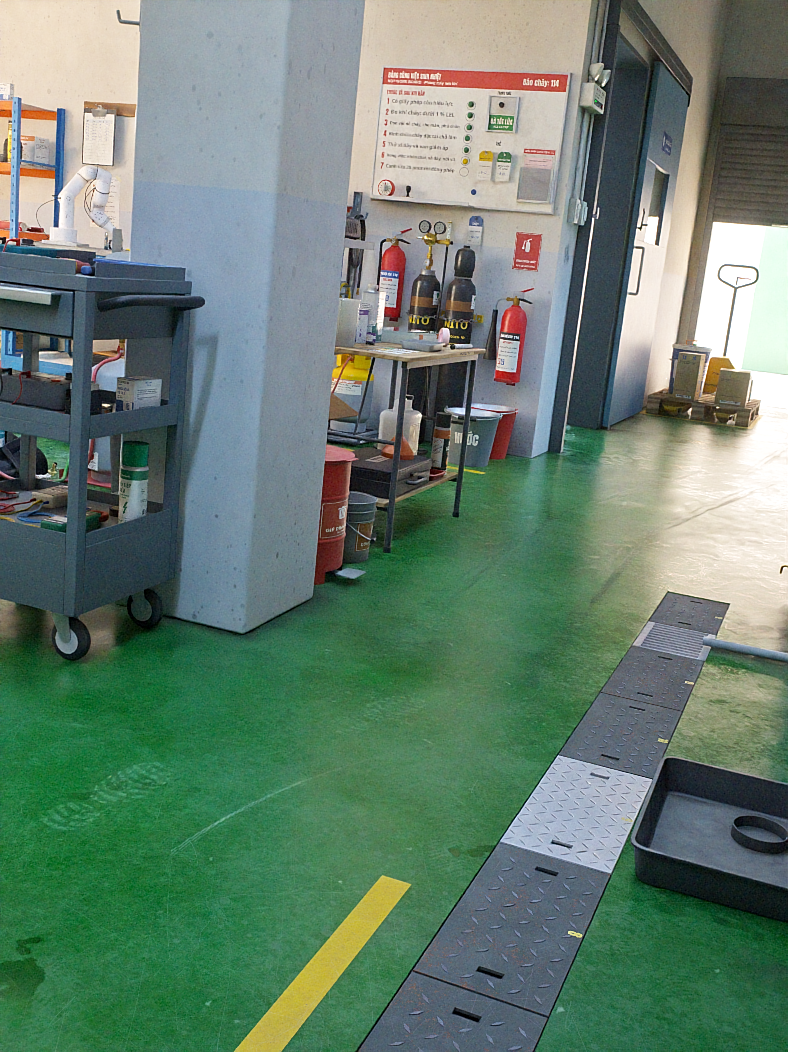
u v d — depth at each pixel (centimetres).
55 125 680.0
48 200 691.3
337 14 269.8
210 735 223.8
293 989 149.5
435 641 293.5
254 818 193.1
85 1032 137.5
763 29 956.7
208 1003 145.0
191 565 284.8
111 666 254.0
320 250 283.8
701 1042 147.4
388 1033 143.0
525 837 196.4
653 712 260.1
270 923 163.6
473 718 245.8
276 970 153.1
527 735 239.8
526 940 166.1
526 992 154.1
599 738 242.3
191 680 250.7
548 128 567.9
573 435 707.1
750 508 524.0
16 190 648.7
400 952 159.9
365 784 209.8
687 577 385.9
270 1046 138.3
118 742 216.5
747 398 882.5
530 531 430.5
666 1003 154.7
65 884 168.0
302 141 265.0
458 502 440.3
